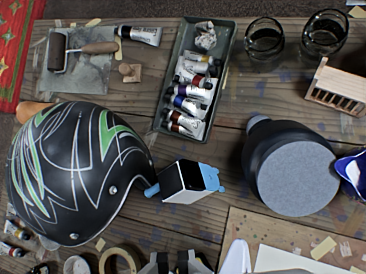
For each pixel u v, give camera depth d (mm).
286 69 542
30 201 397
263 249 516
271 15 1304
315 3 1241
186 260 210
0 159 1829
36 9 1837
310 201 410
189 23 620
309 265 488
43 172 394
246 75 568
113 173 435
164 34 641
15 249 715
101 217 425
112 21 696
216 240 558
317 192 405
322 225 495
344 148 495
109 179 428
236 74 575
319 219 498
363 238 472
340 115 502
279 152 392
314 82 458
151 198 615
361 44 500
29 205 399
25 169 402
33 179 395
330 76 465
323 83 464
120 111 663
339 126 501
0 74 1899
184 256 215
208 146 582
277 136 415
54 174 394
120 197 443
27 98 772
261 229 522
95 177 413
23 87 782
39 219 403
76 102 495
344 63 507
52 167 396
